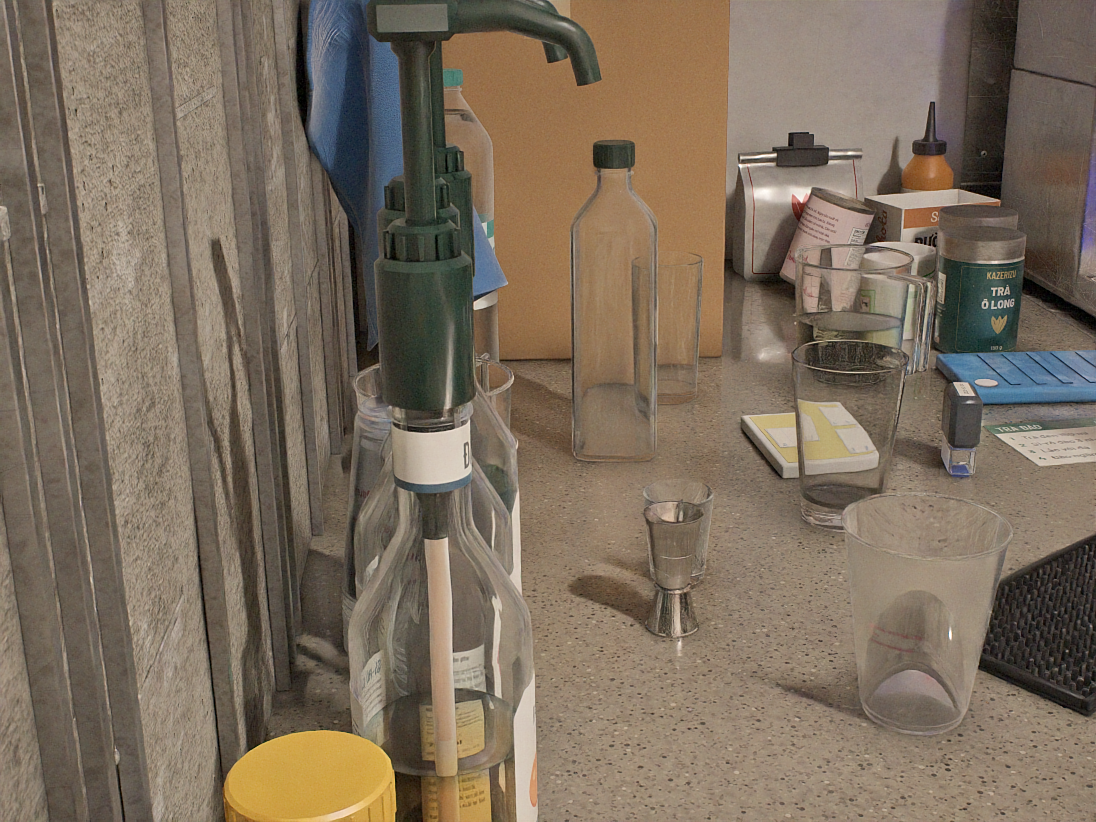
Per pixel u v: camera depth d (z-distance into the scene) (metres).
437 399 0.514
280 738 0.384
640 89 1.437
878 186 1.983
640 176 1.465
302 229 1.092
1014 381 1.372
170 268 0.590
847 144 1.960
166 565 0.563
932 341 1.576
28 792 0.381
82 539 0.415
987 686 0.853
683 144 1.455
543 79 1.433
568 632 0.928
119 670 0.465
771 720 0.820
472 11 0.483
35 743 0.389
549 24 0.487
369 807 0.356
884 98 1.944
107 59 0.498
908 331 1.580
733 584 0.992
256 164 0.829
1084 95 1.627
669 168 1.462
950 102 1.952
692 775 0.767
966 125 1.958
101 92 0.487
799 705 0.835
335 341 1.260
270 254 0.847
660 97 1.439
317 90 1.124
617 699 0.845
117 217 0.504
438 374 0.511
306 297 1.032
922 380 1.439
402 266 0.500
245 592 0.760
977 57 1.929
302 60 1.138
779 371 1.476
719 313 1.512
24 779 0.378
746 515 1.110
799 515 1.109
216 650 0.648
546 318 1.514
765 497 1.145
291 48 1.057
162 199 0.581
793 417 1.297
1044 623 0.919
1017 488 1.155
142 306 0.538
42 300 0.387
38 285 0.386
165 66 0.564
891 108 1.949
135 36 0.543
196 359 0.604
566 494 1.158
